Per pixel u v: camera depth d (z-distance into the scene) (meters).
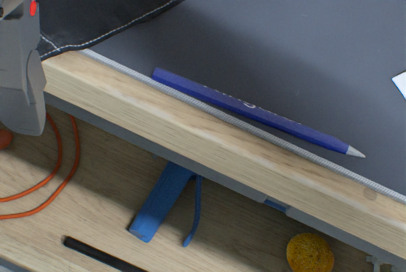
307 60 0.470
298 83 0.460
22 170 1.096
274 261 1.109
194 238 1.100
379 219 0.434
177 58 0.450
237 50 0.463
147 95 0.438
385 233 0.444
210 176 0.593
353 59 0.478
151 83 0.438
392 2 0.510
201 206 1.128
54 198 1.081
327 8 0.495
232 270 1.089
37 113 0.345
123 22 0.451
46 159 1.112
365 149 0.447
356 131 0.452
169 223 1.103
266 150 0.436
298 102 0.453
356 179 0.436
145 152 1.152
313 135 0.438
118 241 1.074
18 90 0.322
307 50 0.474
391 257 0.585
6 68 0.316
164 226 1.100
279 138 0.438
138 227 1.060
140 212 1.076
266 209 1.148
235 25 0.472
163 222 1.102
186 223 1.109
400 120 0.463
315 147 0.440
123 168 1.131
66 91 0.454
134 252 1.071
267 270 1.100
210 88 0.440
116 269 1.053
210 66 0.452
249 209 1.142
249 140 0.437
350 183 0.437
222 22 0.471
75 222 1.074
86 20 0.446
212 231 1.112
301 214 0.586
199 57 0.454
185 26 0.463
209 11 0.473
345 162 0.439
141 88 0.439
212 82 0.447
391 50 0.489
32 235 1.052
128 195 1.111
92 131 1.151
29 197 1.078
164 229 1.097
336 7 0.497
